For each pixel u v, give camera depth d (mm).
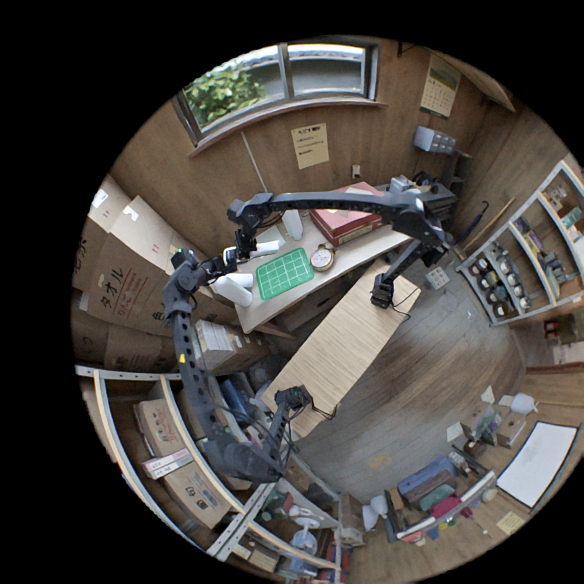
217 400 763
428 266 1597
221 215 535
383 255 1428
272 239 795
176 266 228
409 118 394
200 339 552
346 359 725
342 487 1000
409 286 819
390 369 1359
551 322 1215
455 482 677
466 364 1345
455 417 1196
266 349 1155
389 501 769
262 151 378
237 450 156
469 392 1261
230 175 390
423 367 1356
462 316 1482
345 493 969
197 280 285
